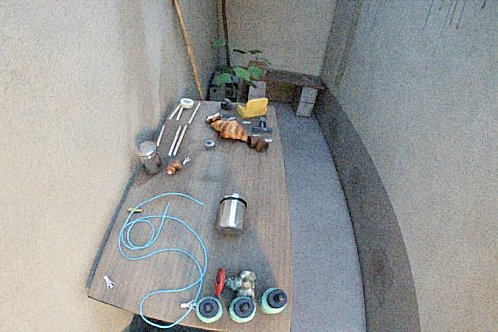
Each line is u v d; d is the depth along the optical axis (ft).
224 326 1.139
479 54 0.751
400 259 2.499
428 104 1.932
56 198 1.050
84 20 0.918
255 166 1.983
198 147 2.191
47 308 0.924
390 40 2.499
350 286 3.467
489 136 0.915
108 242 1.531
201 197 1.778
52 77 0.848
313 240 4.216
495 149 0.847
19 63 0.611
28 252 0.832
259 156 2.070
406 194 2.575
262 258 1.416
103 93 1.353
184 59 3.156
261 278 1.325
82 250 1.320
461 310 1.038
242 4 5.174
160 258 1.447
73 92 1.047
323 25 5.100
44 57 0.746
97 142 1.402
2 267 0.652
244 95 8.183
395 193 2.883
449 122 1.560
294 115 7.378
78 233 1.275
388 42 2.579
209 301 1.068
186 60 3.276
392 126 2.952
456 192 1.498
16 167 0.741
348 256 3.886
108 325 1.626
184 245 1.508
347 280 3.557
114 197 1.738
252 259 1.416
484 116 0.943
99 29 1.087
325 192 5.021
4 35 0.469
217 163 2.027
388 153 3.125
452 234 1.500
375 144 3.576
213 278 1.345
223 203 1.523
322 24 5.082
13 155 0.713
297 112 7.246
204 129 2.397
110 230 1.705
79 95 1.107
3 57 0.514
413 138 2.387
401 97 2.577
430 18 1.325
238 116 2.558
